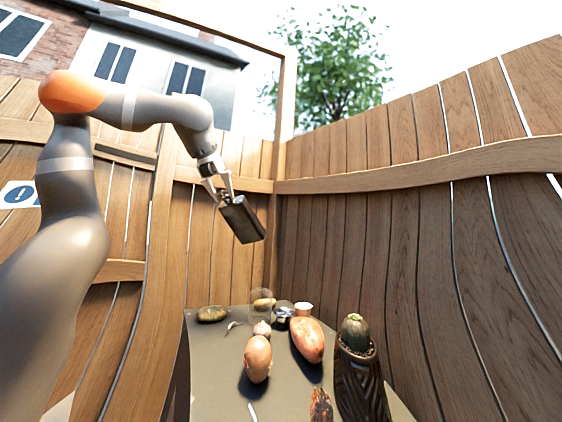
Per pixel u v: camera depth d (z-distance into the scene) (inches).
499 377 14.35
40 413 15.15
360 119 35.26
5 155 26.39
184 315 23.77
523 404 13.72
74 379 24.56
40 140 27.74
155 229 33.60
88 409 24.70
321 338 18.27
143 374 26.44
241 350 19.06
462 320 15.83
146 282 29.49
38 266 13.84
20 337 13.15
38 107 29.57
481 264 15.63
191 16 49.66
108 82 22.09
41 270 13.79
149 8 44.78
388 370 19.32
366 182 28.95
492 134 17.73
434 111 24.65
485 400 14.75
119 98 22.24
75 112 19.19
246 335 21.34
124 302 27.76
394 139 28.93
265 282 41.29
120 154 34.28
